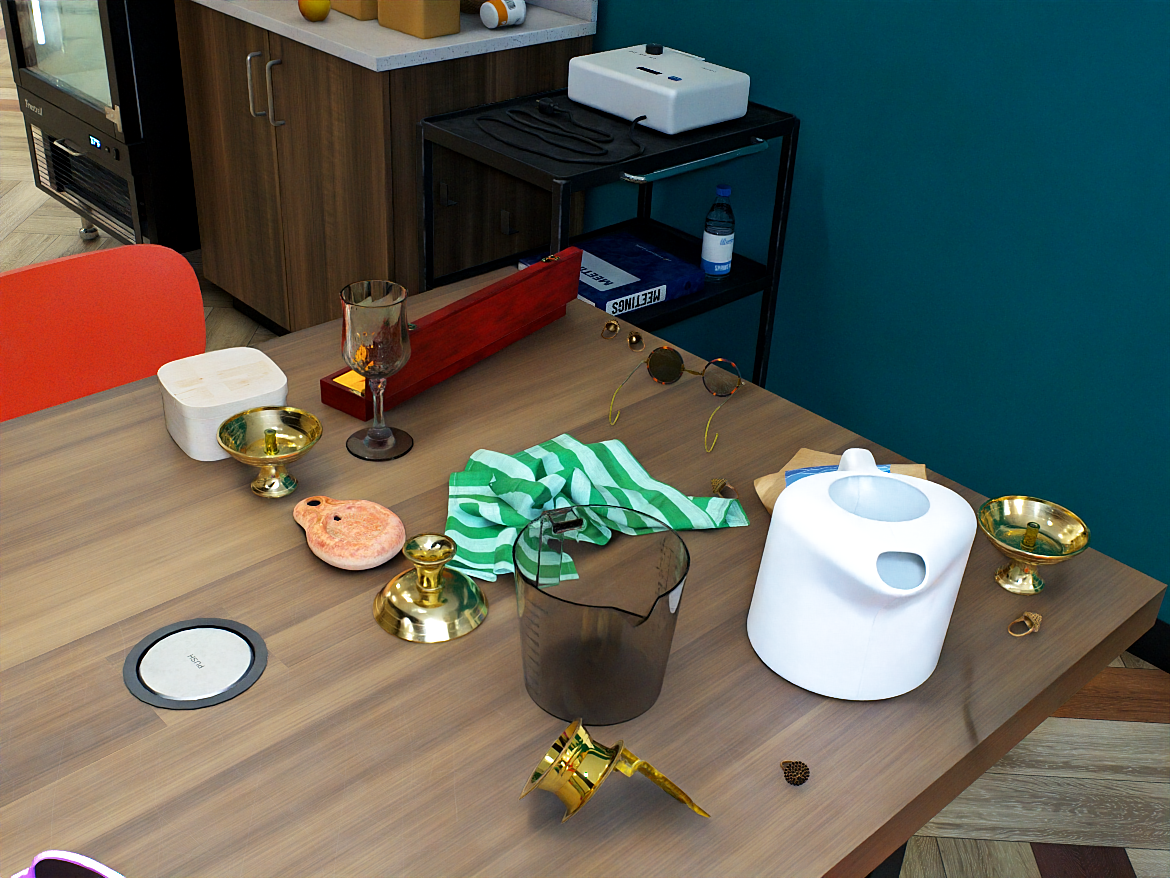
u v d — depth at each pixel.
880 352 2.761
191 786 0.897
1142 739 2.335
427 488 1.236
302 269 3.192
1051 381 2.485
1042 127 2.335
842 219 2.723
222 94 3.205
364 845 0.860
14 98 5.279
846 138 2.651
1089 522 2.523
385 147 2.772
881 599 0.910
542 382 1.432
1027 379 2.522
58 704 0.960
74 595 1.071
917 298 2.649
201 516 1.178
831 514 0.937
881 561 1.092
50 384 1.736
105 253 1.744
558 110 2.580
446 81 2.812
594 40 3.086
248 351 1.329
